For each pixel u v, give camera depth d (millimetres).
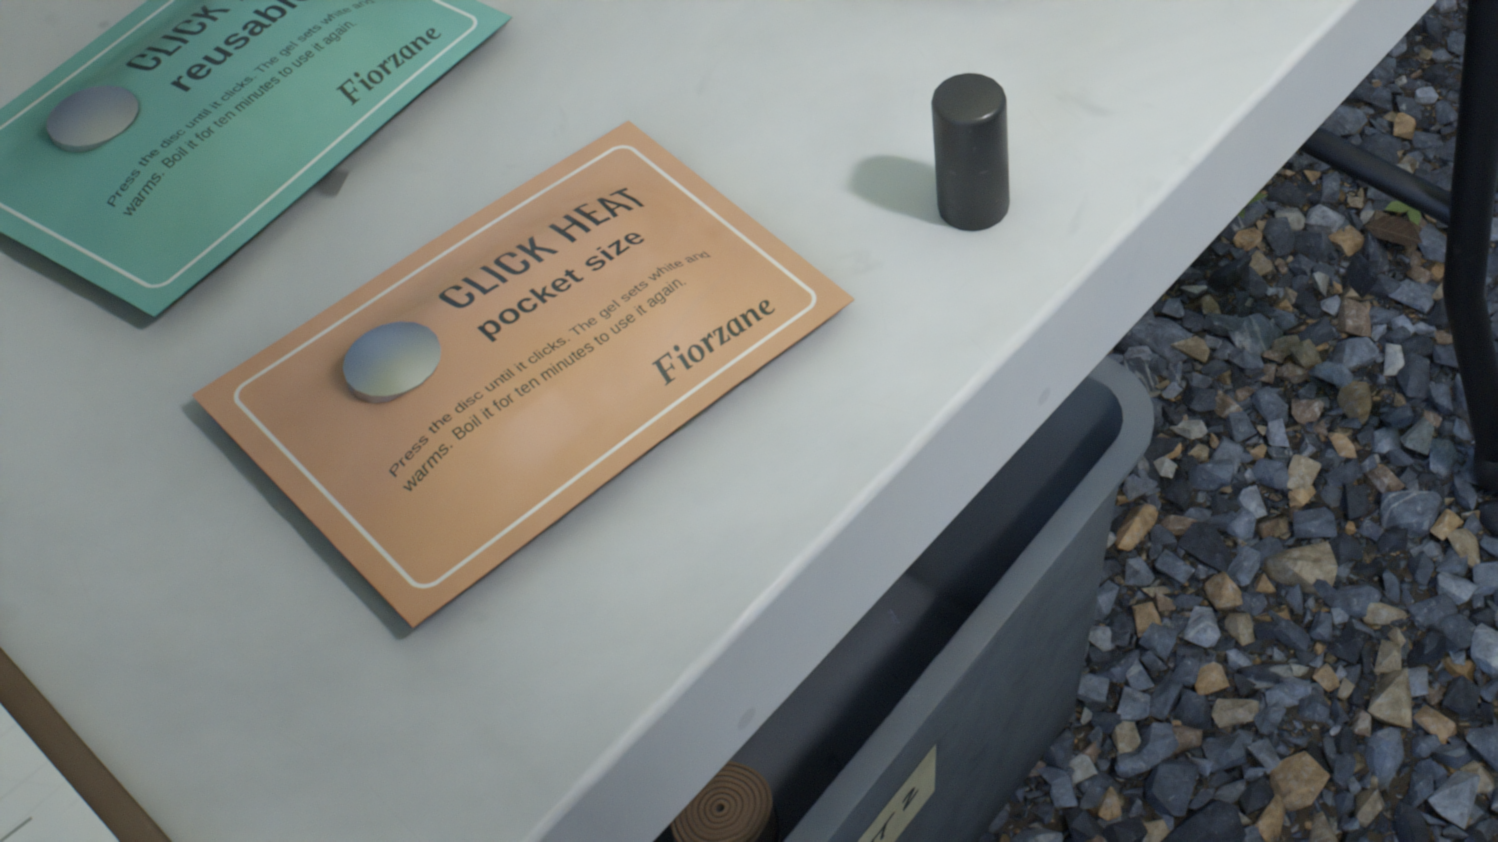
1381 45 666
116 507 481
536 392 491
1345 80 651
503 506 477
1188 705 1269
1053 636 1132
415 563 466
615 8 611
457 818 431
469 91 584
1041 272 545
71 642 456
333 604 465
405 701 449
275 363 505
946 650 986
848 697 1255
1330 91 644
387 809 431
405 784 436
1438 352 1473
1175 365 1458
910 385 517
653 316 510
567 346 500
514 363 495
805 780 1216
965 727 1065
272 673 452
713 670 463
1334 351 1482
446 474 477
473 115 577
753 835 1086
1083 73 600
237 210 539
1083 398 1120
